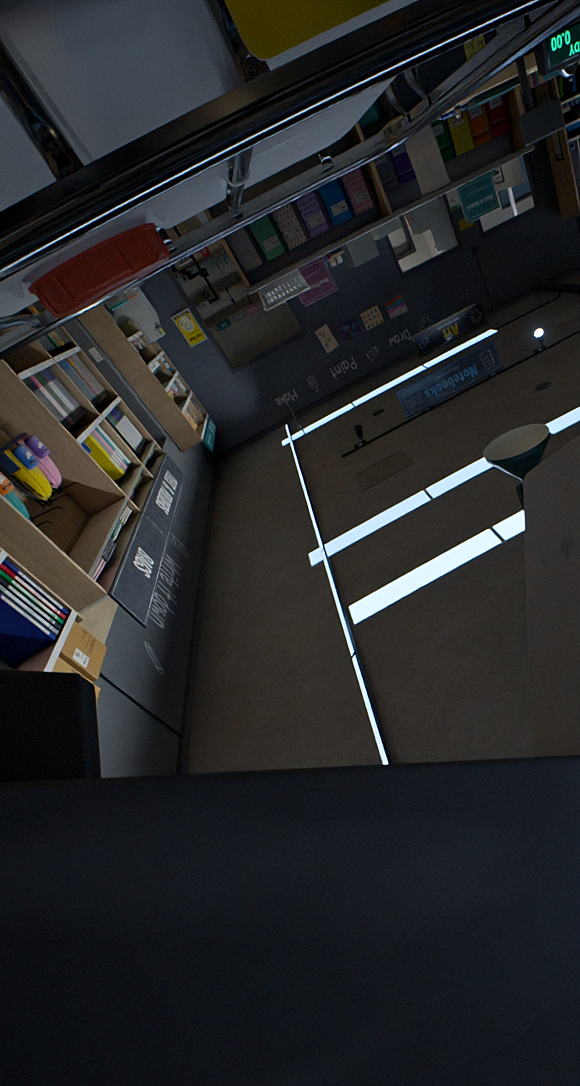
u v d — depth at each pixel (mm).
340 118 723
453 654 3011
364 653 3319
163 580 4198
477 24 386
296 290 2649
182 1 359
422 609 3412
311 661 3472
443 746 2587
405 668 3079
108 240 631
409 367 7790
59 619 2375
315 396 8070
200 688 3758
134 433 4474
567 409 4730
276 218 2494
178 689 3569
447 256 7564
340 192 2513
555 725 103
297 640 3708
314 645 3586
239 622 4212
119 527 3280
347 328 7653
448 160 2609
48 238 367
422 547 3951
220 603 4584
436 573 3619
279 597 4246
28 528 2405
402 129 977
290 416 8099
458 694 2786
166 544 3736
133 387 5913
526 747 2412
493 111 2537
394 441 5768
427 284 7693
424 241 9148
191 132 369
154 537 3603
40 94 370
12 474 2857
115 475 3785
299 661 3523
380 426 6318
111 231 635
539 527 103
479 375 5049
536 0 391
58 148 353
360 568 4077
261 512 5778
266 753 3022
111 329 5530
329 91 379
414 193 2693
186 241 1023
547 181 7420
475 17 383
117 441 3952
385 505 4699
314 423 7504
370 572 3978
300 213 2546
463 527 3935
